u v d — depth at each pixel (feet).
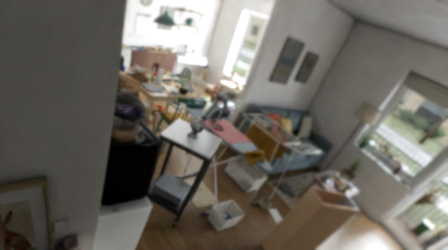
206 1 13.621
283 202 8.858
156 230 7.786
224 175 9.858
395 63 5.485
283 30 6.724
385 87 6.236
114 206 4.245
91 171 2.729
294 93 9.626
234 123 10.480
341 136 9.179
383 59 5.899
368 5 4.127
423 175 5.681
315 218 5.214
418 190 6.039
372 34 5.923
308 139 10.524
